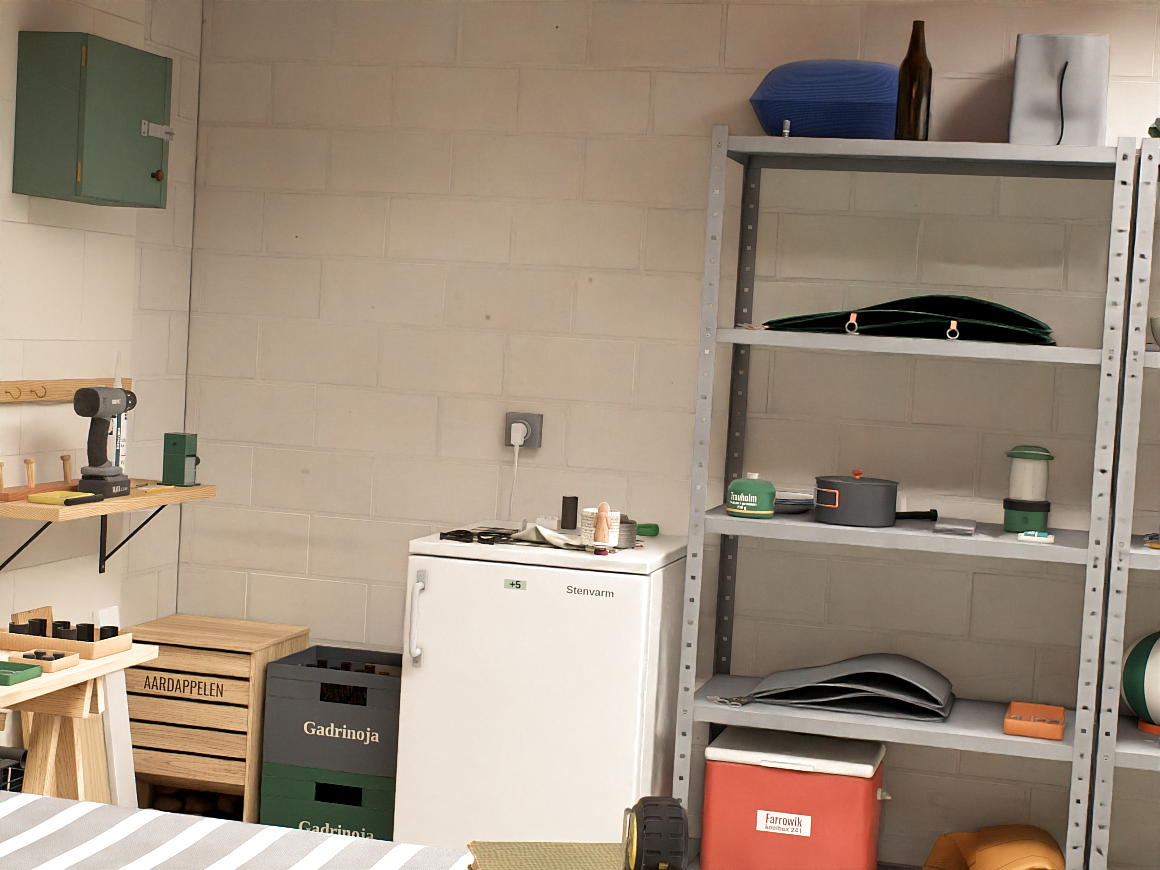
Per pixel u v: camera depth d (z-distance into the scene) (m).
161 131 4.351
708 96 4.667
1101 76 4.189
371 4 4.882
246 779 4.675
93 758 4.477
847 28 4.574
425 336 4.882
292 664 4.801
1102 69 4.188
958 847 4.441
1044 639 4.515
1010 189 4.491
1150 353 4.000
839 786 4.256
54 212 4.254
